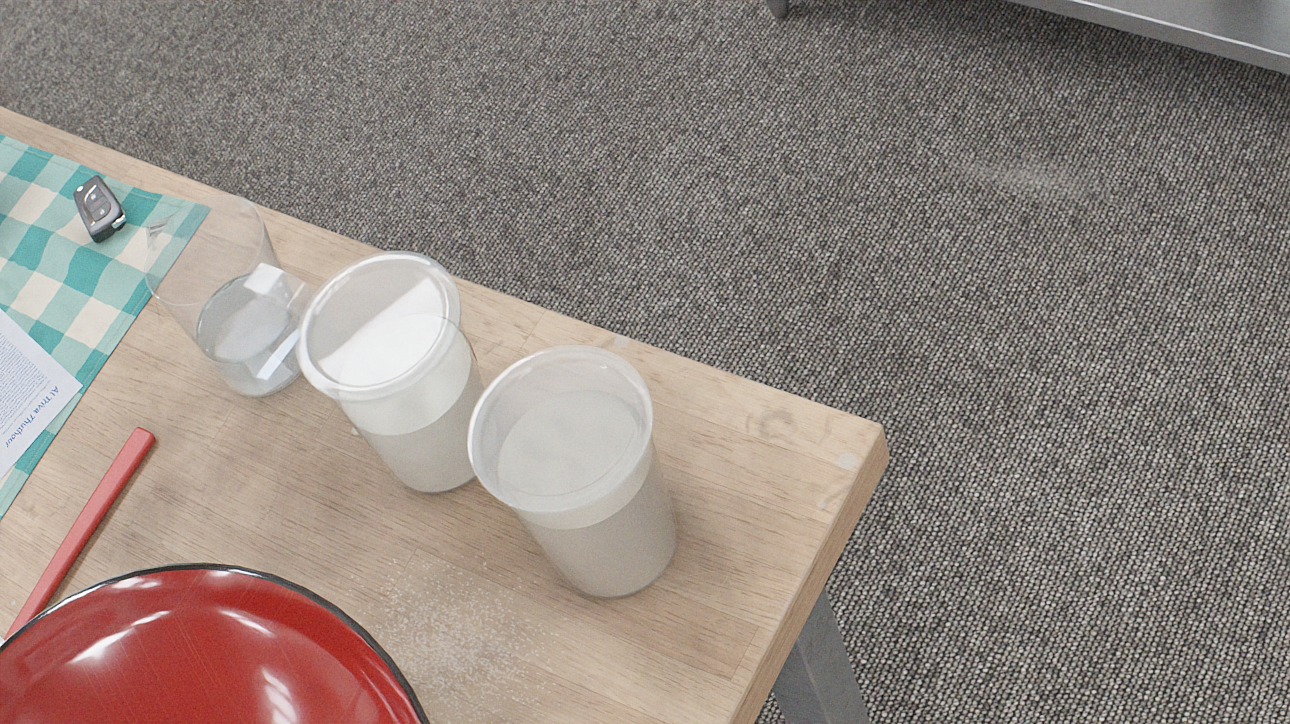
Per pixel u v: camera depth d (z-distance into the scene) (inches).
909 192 93.17
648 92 97.99
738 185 93.75
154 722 40.47
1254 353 86.76
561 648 43.51
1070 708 76.01
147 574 40.02
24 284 50.88
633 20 101.49
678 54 99.68
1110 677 76.85
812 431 47.28
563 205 93.28
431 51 100.70
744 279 90.05
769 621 43.96
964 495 82.41
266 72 100.39
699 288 89.77
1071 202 92.54
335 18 102.89
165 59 101.63
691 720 42.35
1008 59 98.68
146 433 47.08
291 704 40.49
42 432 47.43
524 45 100.63
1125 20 89.99
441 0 103.32
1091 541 80.86
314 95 99.00
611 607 44.21
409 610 44.12
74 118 98.99
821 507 45.90
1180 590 79.30
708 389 48.13
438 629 43.80
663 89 98.09
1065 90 97.20
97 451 47.08
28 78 101.47
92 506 45.55
